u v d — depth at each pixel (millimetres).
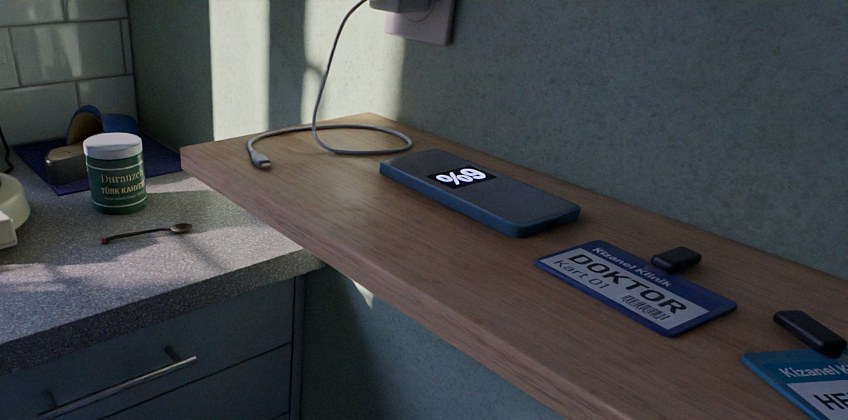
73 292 714
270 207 478
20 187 845
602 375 302
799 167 395
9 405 711
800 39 377
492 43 551
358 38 686
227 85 943
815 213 395
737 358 316
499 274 386
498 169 547
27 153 1102
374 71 680
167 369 770
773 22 386
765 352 315
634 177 482
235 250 811
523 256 407
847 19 358
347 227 439
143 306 710
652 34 443
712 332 336
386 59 660
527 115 543
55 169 958
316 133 583
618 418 281
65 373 736
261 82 866
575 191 506
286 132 625
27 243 815
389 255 404
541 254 410
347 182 513
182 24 1004
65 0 1089
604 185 503
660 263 386
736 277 389
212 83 978
